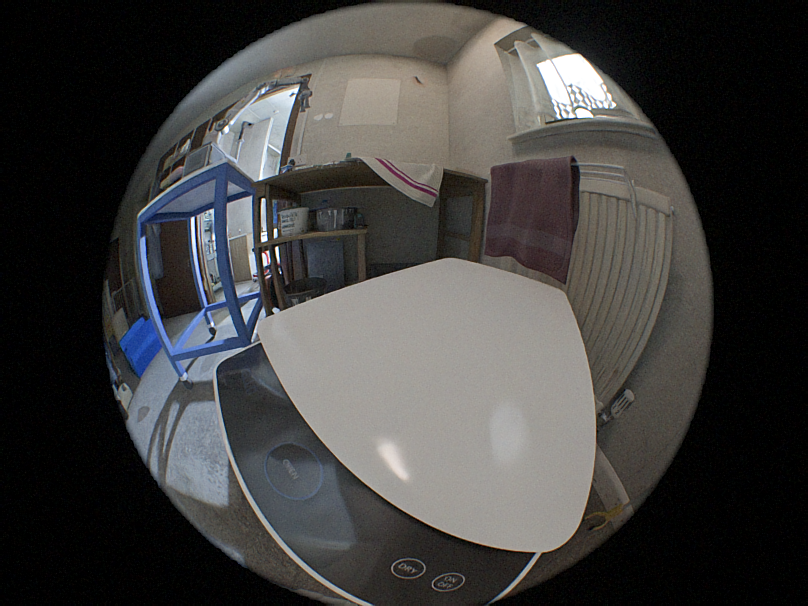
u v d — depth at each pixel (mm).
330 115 705
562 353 108
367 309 163
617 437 143
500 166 375
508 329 141
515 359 107
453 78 553
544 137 313
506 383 89
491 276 282
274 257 689
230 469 179
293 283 944
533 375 92
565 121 172
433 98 753
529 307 183
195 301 884
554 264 303
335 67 381
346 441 59
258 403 79
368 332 132
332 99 617
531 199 321
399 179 617
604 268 255
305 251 1167
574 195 217
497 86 321
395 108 779
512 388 85
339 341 120
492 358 110
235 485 141
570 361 98
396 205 1177
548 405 70
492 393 84
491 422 68
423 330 137
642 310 146
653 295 108
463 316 159
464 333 135
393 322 146
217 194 242
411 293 199
